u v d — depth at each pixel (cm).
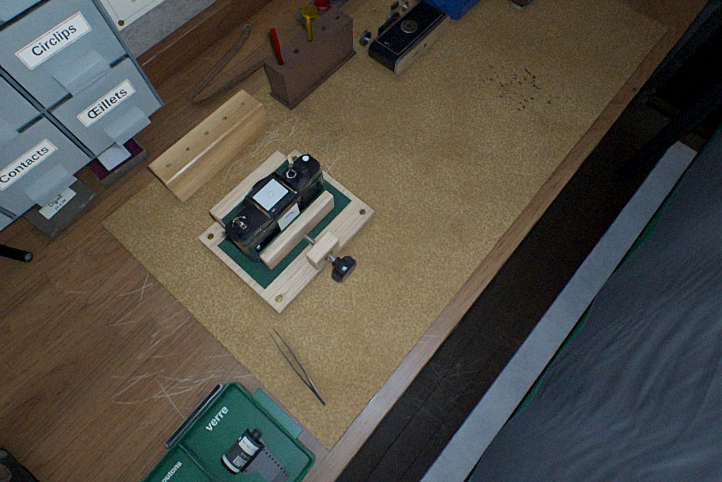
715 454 21.6
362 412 49.5
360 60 69.2
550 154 62.5
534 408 48.4
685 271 39.5
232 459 45.1
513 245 57.4
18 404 49.8
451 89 67.0
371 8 73.7
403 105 65.8
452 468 95.2
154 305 54.3
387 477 115.3
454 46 70.4
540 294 134.6
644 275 46.9
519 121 64.7
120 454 47.8
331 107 65.6
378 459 116.9
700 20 127.0
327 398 49.7
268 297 52.9
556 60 69.3
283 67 59.6
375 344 52.1
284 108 65.6
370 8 73.7
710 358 27.4
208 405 47.6
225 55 69.7
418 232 57.7
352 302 54.0
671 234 51.2
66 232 58.1
